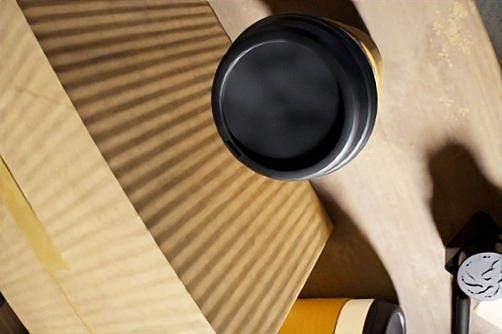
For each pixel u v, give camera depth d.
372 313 0.243
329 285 0.296
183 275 0.154
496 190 0.212
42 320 0.242
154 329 0.176
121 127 0.157
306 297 0.311
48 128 0.155
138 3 0.194
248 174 0.214
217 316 0.160
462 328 0.245
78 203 0.165
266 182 0.225
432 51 0.201
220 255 0.175
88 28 0.161
